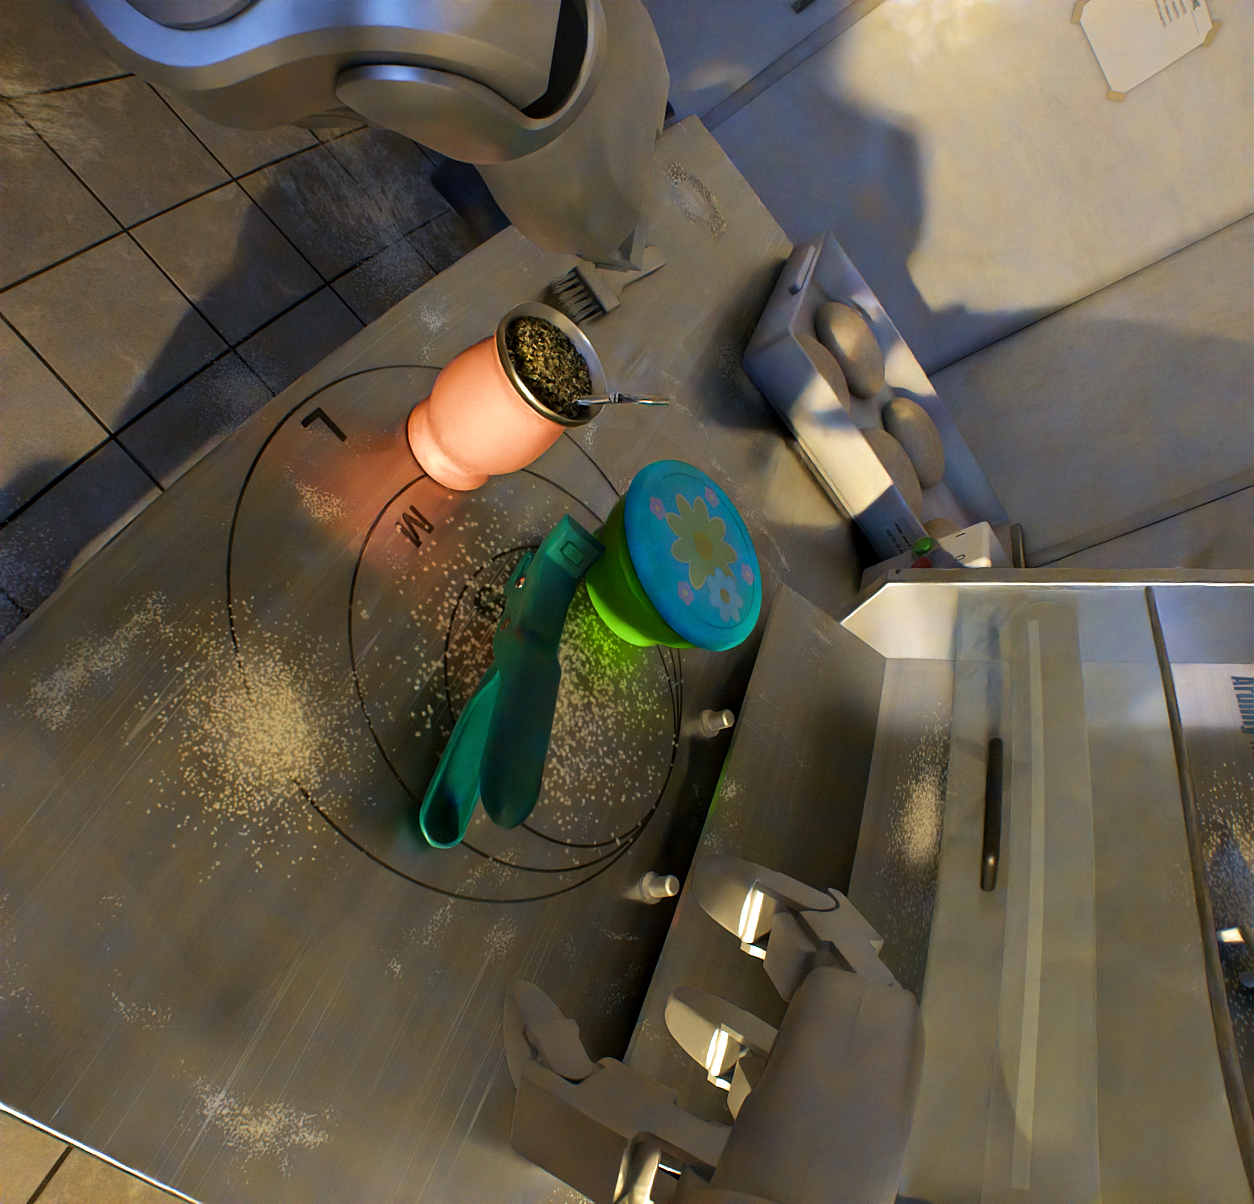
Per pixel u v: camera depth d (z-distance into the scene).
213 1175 0.281
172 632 0.352
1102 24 1.392
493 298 0.604
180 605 0.359
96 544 1.039
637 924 0.508
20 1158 0.743
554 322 0.470
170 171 1.295
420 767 0.432
